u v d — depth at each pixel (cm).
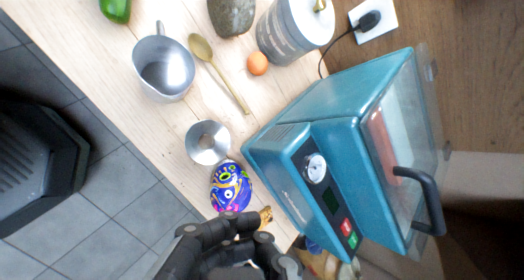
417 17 34.9
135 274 97.9
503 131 36.5
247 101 40.3
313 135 27.0
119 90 27.6
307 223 34.8
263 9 42.4
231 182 29.5
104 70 26.6
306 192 26.6
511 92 32.5
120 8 24.5
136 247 98.0
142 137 29.3
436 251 75.8
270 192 40.2
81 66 25.2
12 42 73.7
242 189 29.5
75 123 84.3
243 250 12.8
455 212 58.0
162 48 25.9
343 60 50.5
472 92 36.1
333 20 37.0
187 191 33.3
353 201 30.6
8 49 73.3
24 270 76.1
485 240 48.6
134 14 28.5
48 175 63.0
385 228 28.9
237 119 38.9
